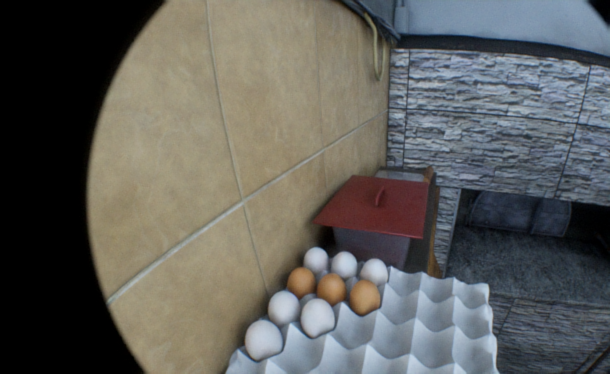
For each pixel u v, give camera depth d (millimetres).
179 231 197
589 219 1459
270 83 287
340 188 560
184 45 174
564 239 1531
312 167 421
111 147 135
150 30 141
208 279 232
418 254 489
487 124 888
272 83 291
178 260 198
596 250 1419
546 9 757
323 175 466
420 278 385
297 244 403
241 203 270
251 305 302
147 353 165
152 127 163
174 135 182
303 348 298
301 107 362
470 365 291
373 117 759
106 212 136
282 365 266
